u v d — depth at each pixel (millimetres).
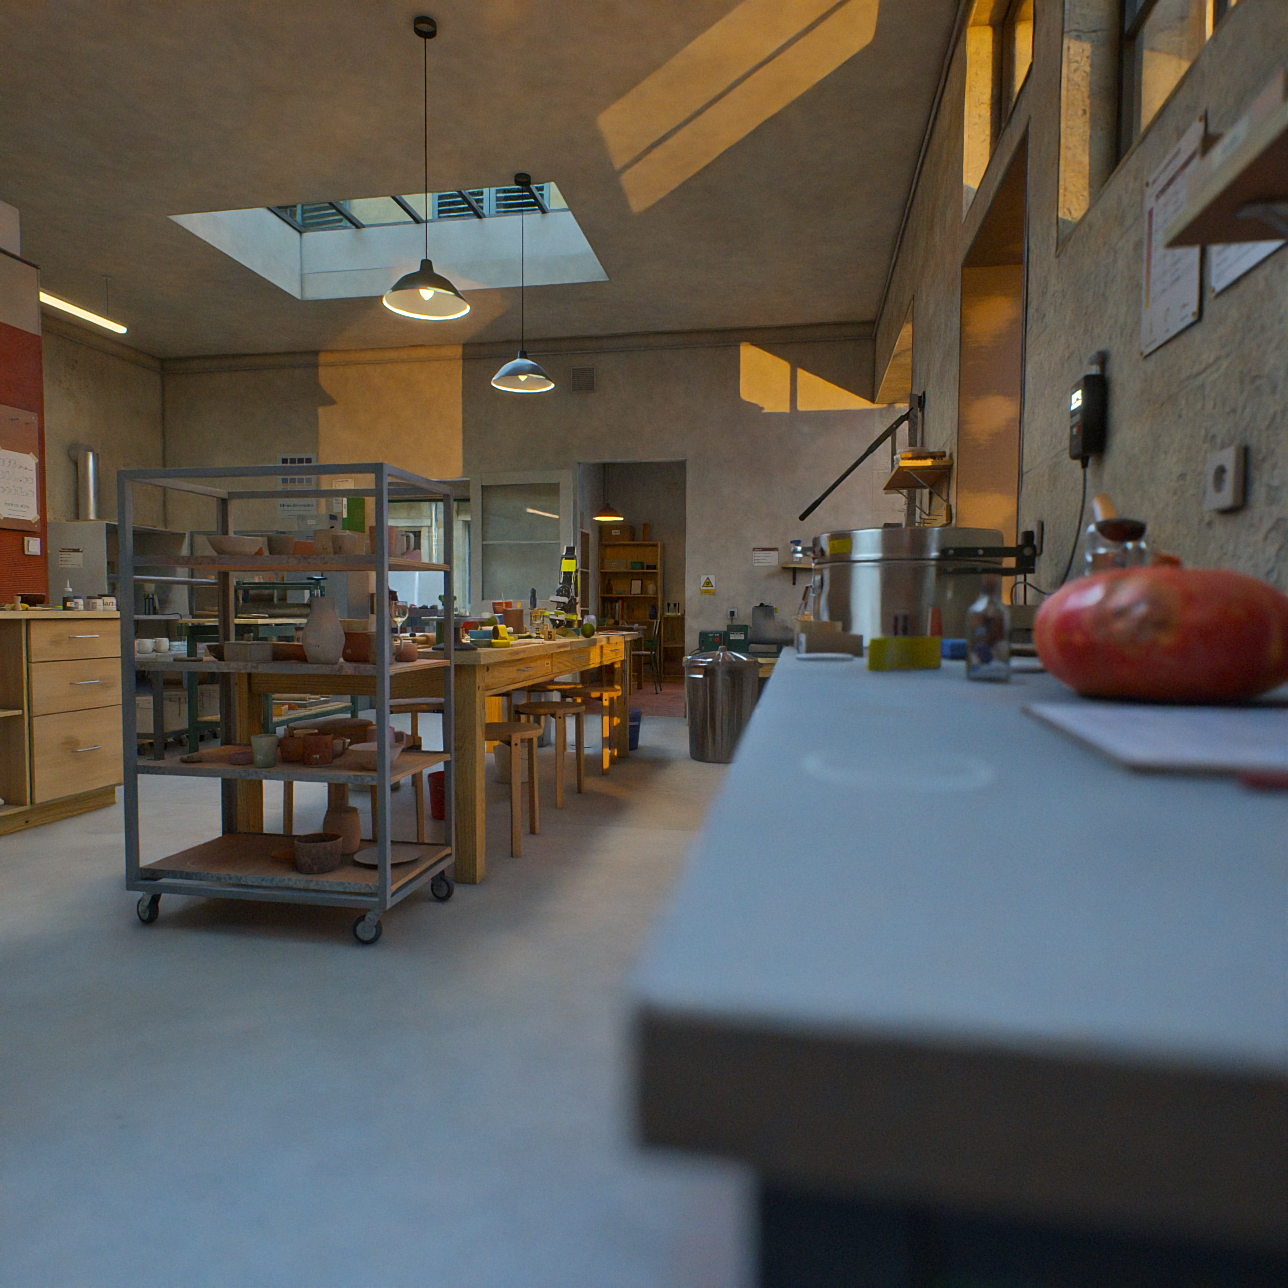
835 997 147
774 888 204
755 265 5753
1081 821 272
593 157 4394
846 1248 161
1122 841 248
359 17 3364
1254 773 319
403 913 2564
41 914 2538
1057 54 1983
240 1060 1725
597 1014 1931
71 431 7048
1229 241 852
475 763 2817
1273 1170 129
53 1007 1949
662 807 3969
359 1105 1572
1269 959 164
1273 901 197
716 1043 144
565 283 6086
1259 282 1089
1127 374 1526
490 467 7494
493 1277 1169
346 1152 1436
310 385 7772
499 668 3030
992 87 3096
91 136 4225
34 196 4849
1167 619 594
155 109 3993
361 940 2321
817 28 3411
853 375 6904
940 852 236
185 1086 1630
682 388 7159
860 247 5457
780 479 7045
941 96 3663
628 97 3877
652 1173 1387
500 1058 1740
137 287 6216
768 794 309
